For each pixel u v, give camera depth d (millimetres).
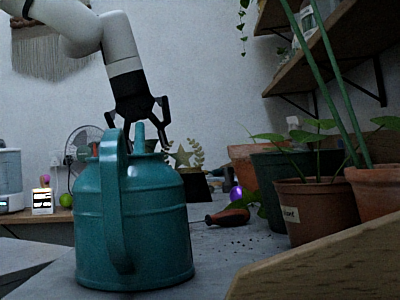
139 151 673
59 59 2217
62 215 1750
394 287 299
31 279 482
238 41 2034
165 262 421
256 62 2002
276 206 618
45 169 2193
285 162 601
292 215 487
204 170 1865
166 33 2124
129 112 897
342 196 462
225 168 1194
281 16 1701
